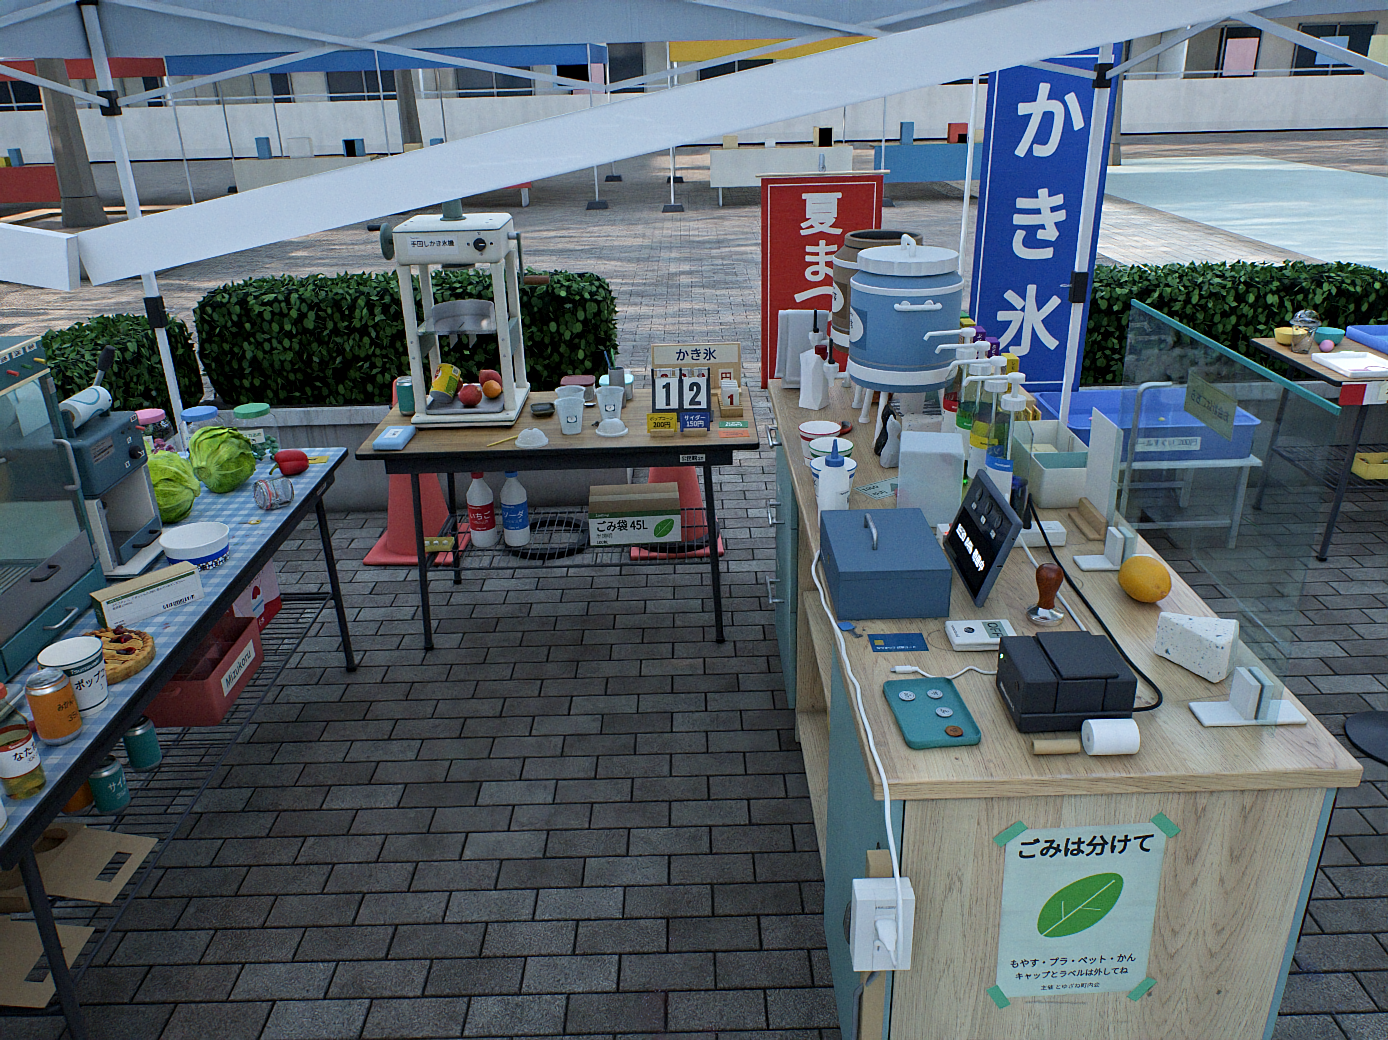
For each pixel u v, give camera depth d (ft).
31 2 9.240
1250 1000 4.914
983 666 5.138
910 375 7.738
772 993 6.990
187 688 8.243
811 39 10.154
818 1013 6.834
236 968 7.295
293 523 9.146
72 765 5.676
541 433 10.290
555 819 8.662
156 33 10.149
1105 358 14.263
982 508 5.881
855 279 7.829
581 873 8.076
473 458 10.309
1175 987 4.876
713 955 7.306
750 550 13.332
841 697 5.896
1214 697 4.841
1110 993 4.886
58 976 5.796
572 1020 6.830
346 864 8.229
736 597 12.184
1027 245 12.275
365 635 11.582
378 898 7.882
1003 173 11.958
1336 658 10.632
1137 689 4.919
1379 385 11.589
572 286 13.965
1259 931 4.748
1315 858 4.592
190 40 10.176
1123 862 4.578
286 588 12.671
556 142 1.285
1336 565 12.534
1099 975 4.836
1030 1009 4.921
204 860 8.308
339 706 10.284
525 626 11.665
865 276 7.735
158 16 10.091
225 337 14.041
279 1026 6.840
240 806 8.912
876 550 5.711
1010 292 12.487
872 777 4.389
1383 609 11.529
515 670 10.819
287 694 10.507
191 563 7.803
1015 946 4.761
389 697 10.411
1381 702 9.898
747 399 11.503
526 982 7.124
